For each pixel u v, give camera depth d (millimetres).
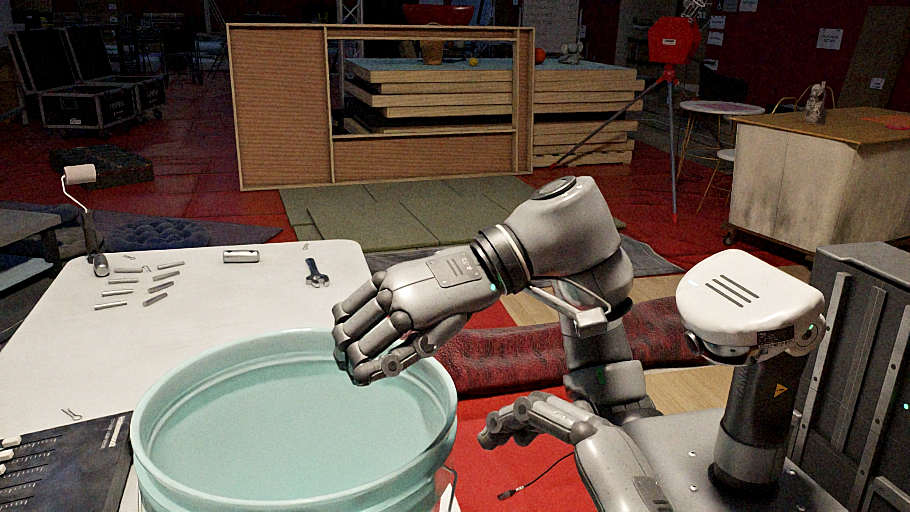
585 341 899
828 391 716
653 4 12437
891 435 643
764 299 566
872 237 3845
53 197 4906
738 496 659
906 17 6534
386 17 12353
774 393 625
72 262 1741
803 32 8017
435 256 592
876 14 6867
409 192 5153
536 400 468
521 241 581
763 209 3955
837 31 7526
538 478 2113
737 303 575
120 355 1297
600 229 584
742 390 632
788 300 553
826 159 3540
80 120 6662
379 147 5497
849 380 684
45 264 3386
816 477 733
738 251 637
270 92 5122
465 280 572
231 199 4963
